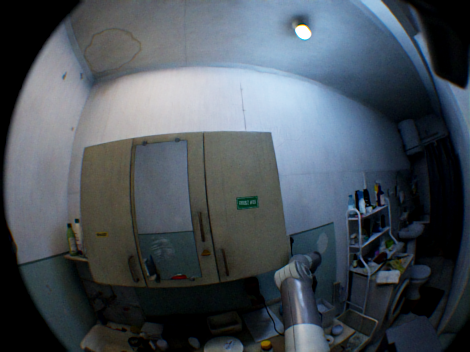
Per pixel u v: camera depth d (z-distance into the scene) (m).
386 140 1.870
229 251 0.535
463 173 0.596
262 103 1.144
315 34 0.780
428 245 1.646
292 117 1.217
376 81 1.239
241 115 1.065
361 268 1.047
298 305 0.285
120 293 0.567
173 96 0.917
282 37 0.842
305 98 1.323
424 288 0.829
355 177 1.377
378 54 0.816
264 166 0.635
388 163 1.754
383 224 1.279
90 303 0.394
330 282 1.096
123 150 0.453
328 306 0.613
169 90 0.911
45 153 0.260
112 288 0.550
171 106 0.904
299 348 0.173
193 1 0.411
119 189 0.430
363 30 0.603
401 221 1.721
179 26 0.586
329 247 1.138
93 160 0.393
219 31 0.731
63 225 0.426
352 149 1.434
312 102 1.346
